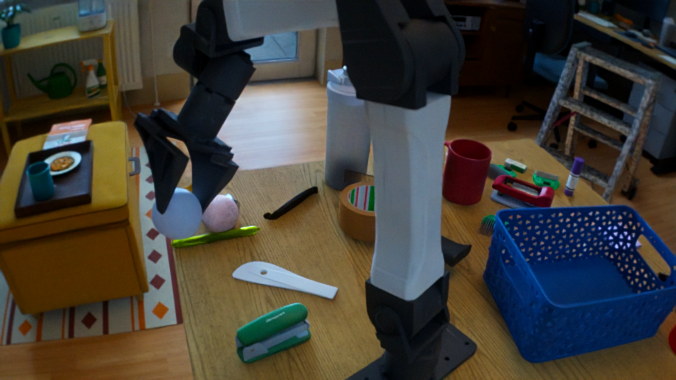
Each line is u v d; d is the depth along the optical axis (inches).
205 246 29.23
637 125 73.78
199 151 22.08
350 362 23.34
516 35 123.83
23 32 85.38
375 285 19.76
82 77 98.39
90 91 90.81
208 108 22.25
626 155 75.33
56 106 88.58
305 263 29.00
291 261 29.01
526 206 35.94
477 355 24.32
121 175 56.31
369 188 32.70
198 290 26.13
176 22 105.75
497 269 27.37
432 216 18.09
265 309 25.62
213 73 21.99
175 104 113.79
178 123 21.98
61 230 49.39
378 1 13.90
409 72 14.29
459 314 26.70
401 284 18.78
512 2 123.63
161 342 56.57
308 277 28.04
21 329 52.84
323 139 104.62
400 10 14.45
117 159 59.11
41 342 52.27
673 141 109.88
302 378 22.23
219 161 23.35
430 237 18.43
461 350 24.03
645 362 24.13
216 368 22.02
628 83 143.50
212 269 27.65
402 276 18.74
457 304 27.34
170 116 22.25
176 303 62.12
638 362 24.14
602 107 135.51
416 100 15.00
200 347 22.92
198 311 24.86
